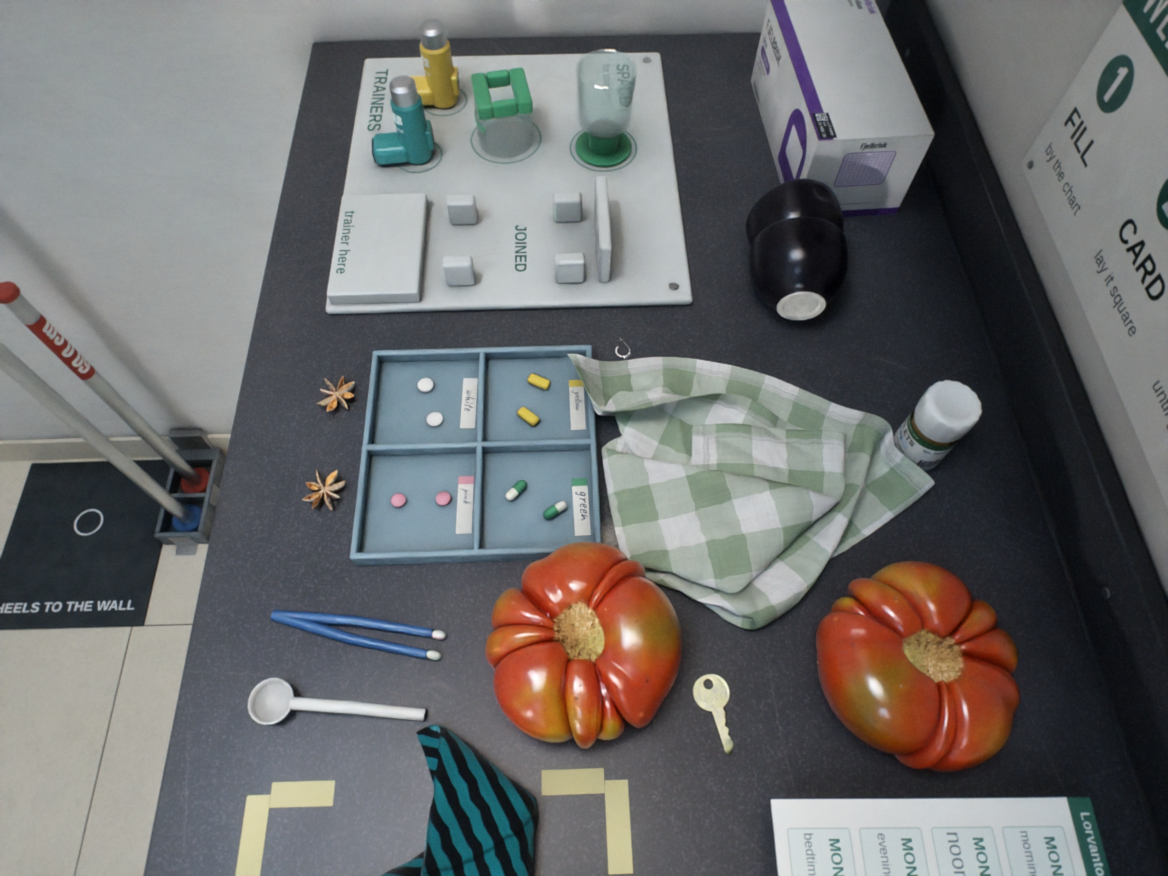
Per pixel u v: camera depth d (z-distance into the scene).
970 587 0.522
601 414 0.563
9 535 1.491
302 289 0.642
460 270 0.615
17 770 1.295
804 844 0.402
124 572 1.456
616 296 0.629
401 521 0.540
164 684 1.364
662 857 0.445
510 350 0.595
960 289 0.643
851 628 0.452
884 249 0.664
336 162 0.713
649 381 0.594
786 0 0.690
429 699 0.487
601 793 0.461
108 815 1.263
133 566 1.462
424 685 0.491
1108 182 0.491
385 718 0.481
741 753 0.472
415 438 0.571
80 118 0.870
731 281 0.647
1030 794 0.461
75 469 1.559
